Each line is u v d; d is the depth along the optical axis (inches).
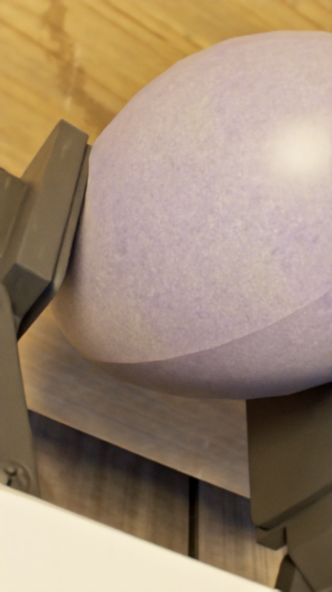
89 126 5.63
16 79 5.41
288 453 5.01
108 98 5.49
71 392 7.44
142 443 7.88
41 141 5.73
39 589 2.14
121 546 2.47
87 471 10.79
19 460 2.77
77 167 4.17
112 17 5.10
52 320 6.86
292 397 5.30
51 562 2.24
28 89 5.46
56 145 4.18
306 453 4.83
